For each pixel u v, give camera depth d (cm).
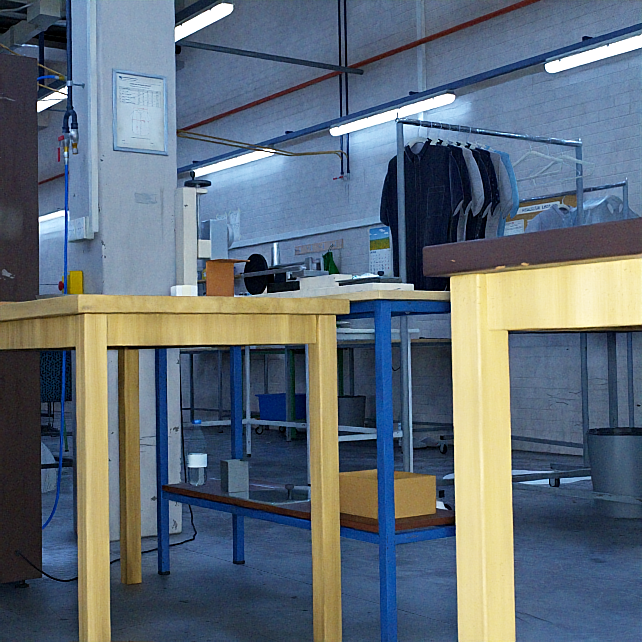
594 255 116.9
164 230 457.0
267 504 317.2
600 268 121.2
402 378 494.0
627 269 118.2
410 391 642.8
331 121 971.4
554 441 722.4
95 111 445.1
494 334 136.3
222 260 297.0
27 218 355.5
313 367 269.5
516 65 786.8
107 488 234.7
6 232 351.4
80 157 459.4
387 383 273.3
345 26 975.0
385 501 271.7
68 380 590.8
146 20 455.7
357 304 281.4
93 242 448.2
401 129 497.1
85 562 232.2
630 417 676.5
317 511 267.9
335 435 269.1
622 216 693.8
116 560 396.4
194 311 245.5
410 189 508.1
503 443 136.5
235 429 387.6
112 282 442.9
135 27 452.8
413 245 505.3
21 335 267.9
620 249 114.1
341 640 268.0
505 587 135.8
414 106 875.5
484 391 135.0
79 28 460.7
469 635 136.0
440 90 853.4
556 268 126.5
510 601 136.2
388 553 271.6
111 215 443.7
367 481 289.0
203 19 755.6
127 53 450.3
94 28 446.2
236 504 330.4
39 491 354.5
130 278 447.4
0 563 346.5
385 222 521.6
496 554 135.2
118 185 445.9
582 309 123.3
